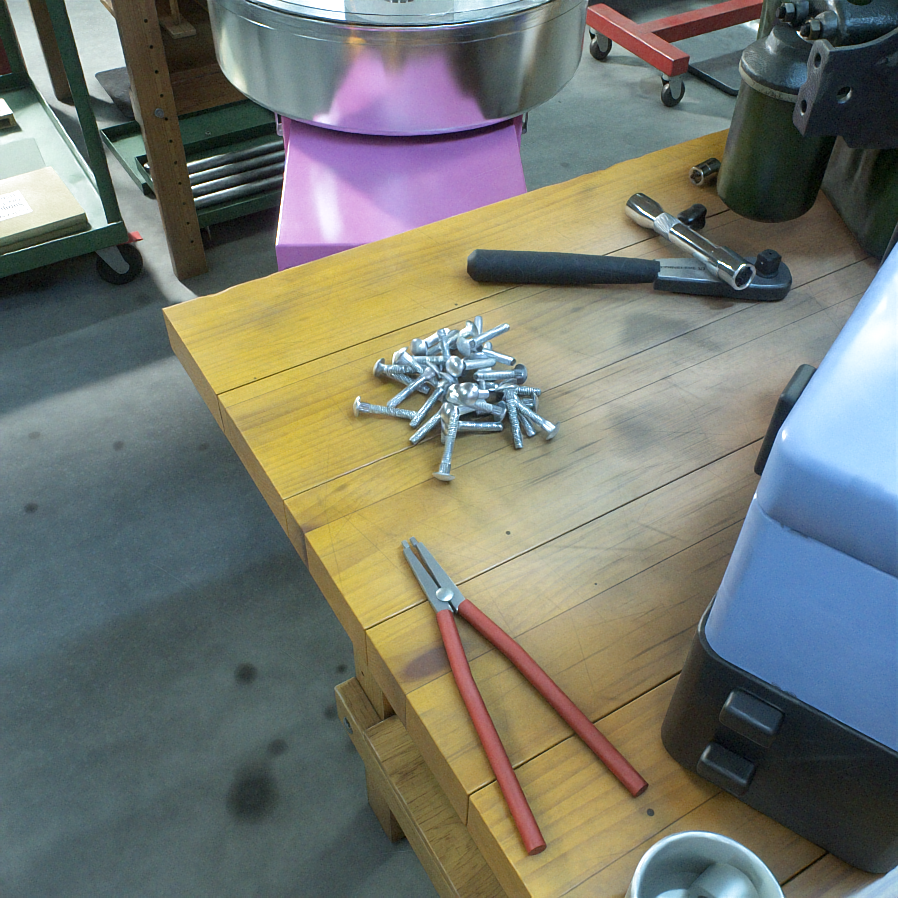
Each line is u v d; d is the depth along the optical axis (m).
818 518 0.340
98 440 1.846
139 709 1.465
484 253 0.747
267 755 1.419
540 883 0.449
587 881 0.450
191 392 1.942
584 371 0.693
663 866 0.418
